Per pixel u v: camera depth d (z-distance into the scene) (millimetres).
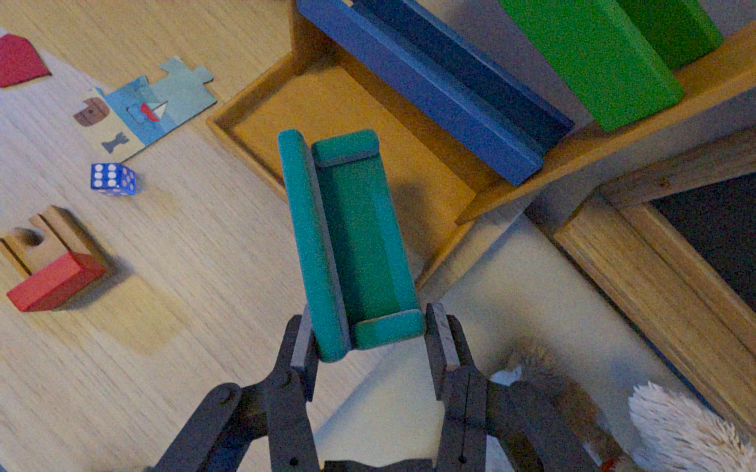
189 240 244
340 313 141
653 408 187
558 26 109
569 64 116
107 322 226
